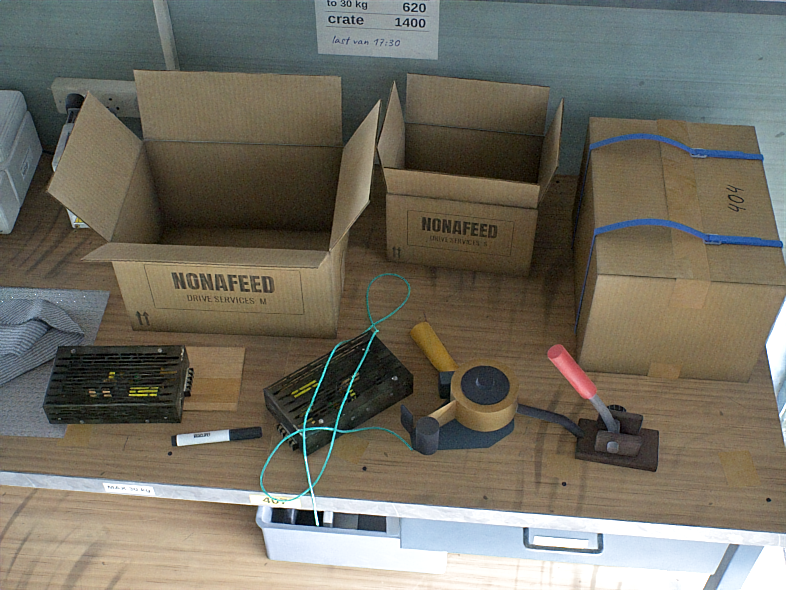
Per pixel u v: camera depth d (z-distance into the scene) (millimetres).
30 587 2019
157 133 1693
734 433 1555
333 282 1589
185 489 1506
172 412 1569
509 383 1556
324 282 1575
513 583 2019
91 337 1686
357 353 1647
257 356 1658
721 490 1489
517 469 1515
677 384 1616
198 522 2112
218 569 2042
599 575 2030
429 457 1529
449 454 1532
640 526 1465
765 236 1510
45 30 1815
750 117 1815
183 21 1774
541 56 1760
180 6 1752
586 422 1545
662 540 1518
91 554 2065
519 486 1495
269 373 1635
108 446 1545
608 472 1510
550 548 1503
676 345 1561
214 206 1809
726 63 1737
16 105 1853
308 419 1542
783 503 1475
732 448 1537
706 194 1570
